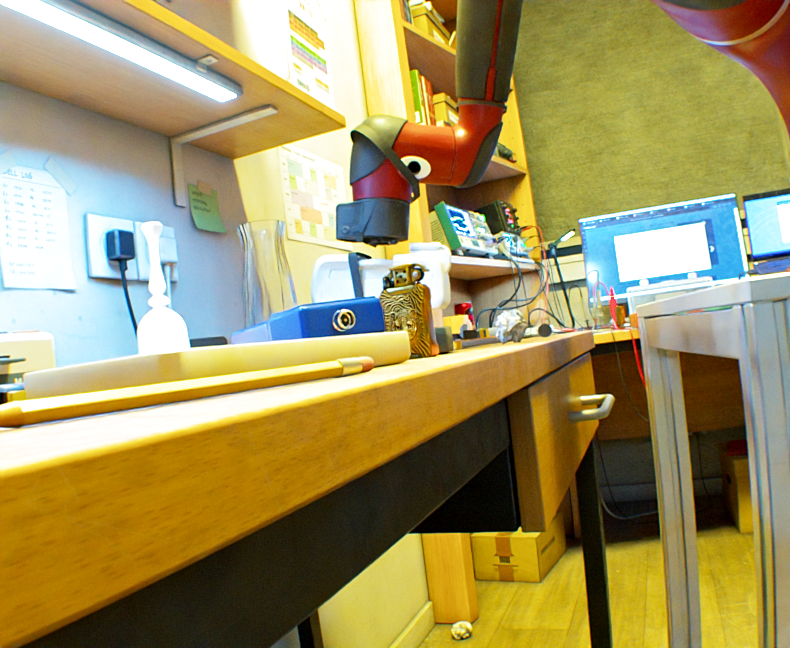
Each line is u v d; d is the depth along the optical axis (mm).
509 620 1657
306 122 996
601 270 2269
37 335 496
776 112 2510
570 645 1458
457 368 270
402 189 885
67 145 780
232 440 125
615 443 2658
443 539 1689
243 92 847
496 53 858
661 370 784
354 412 176
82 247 789
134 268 862
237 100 871
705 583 1665
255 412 135
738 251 2087
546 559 1956
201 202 1032
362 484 219
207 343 810
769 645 384
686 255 2156
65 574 84
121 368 250
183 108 868
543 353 479
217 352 255
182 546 107
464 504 450
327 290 924
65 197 769
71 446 95
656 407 783
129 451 100
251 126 979
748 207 2084
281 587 166
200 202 1029
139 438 103
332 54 1592
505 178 2375
